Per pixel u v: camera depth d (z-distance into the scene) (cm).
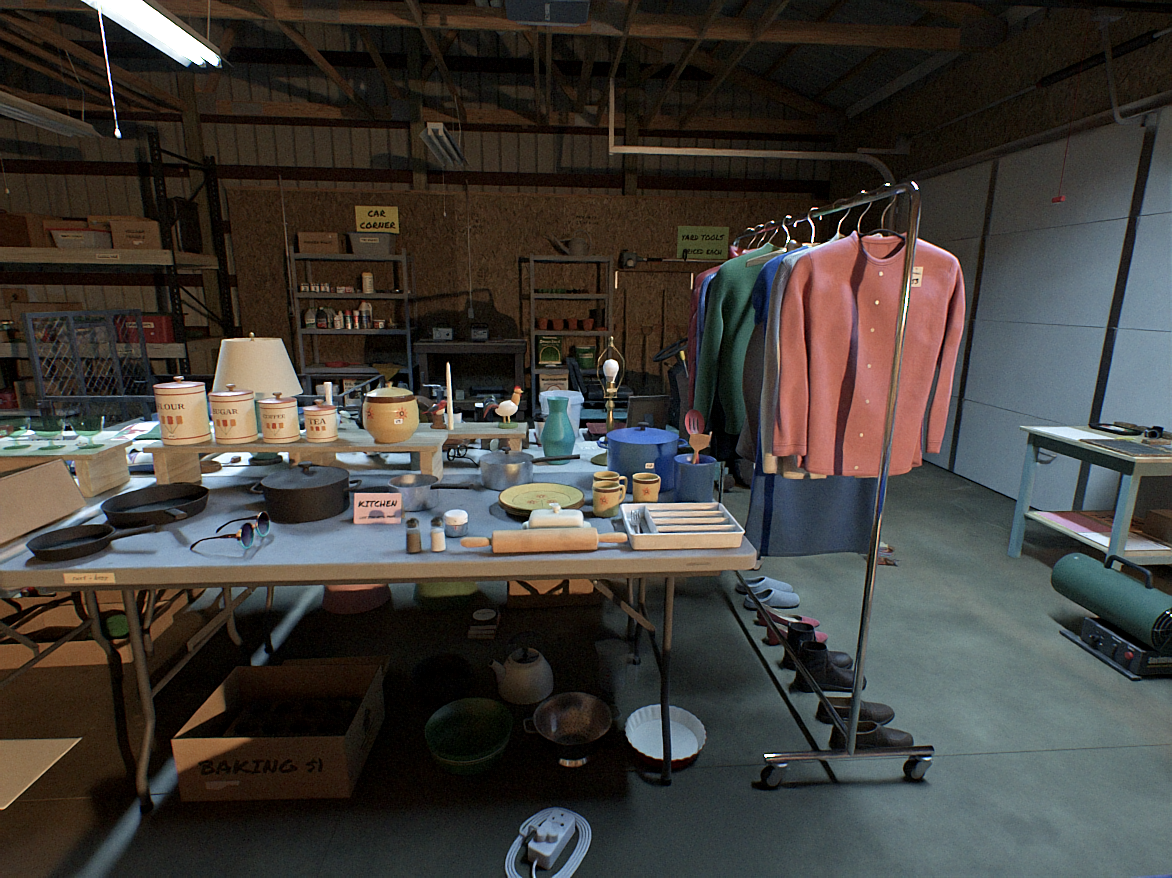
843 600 290.1
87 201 680.8
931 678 231.3
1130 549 285.4
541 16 305.2
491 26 440.7
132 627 163.4
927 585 306.2
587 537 156.5
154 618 250.5
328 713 192.3
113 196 681.0
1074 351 385.5
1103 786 180.9
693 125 703.6
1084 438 302.4
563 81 683.1
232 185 687.6
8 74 647.6
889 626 267.6
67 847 157.3
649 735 198.7
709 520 171.0
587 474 225.7
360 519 175.4
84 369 719.0
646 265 728.1
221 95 667.1
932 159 537.4
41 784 177.2
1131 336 347.9
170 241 579.4
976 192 472.0
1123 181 352.2
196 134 662.4
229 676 195.4
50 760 186.1
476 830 163.7
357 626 262.7
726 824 166.4
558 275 722.9
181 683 223.3
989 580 312.4
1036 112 423.6
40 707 209.7
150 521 170.4
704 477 188.9
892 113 598.6
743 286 221.0
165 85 660.9
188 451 193.6
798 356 164.5
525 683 213.4
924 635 260.8
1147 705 217.3
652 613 276.2
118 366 456.2
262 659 238.4
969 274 480.5
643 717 204.7
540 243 713.4
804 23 456.1
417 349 668.2
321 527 172.1
